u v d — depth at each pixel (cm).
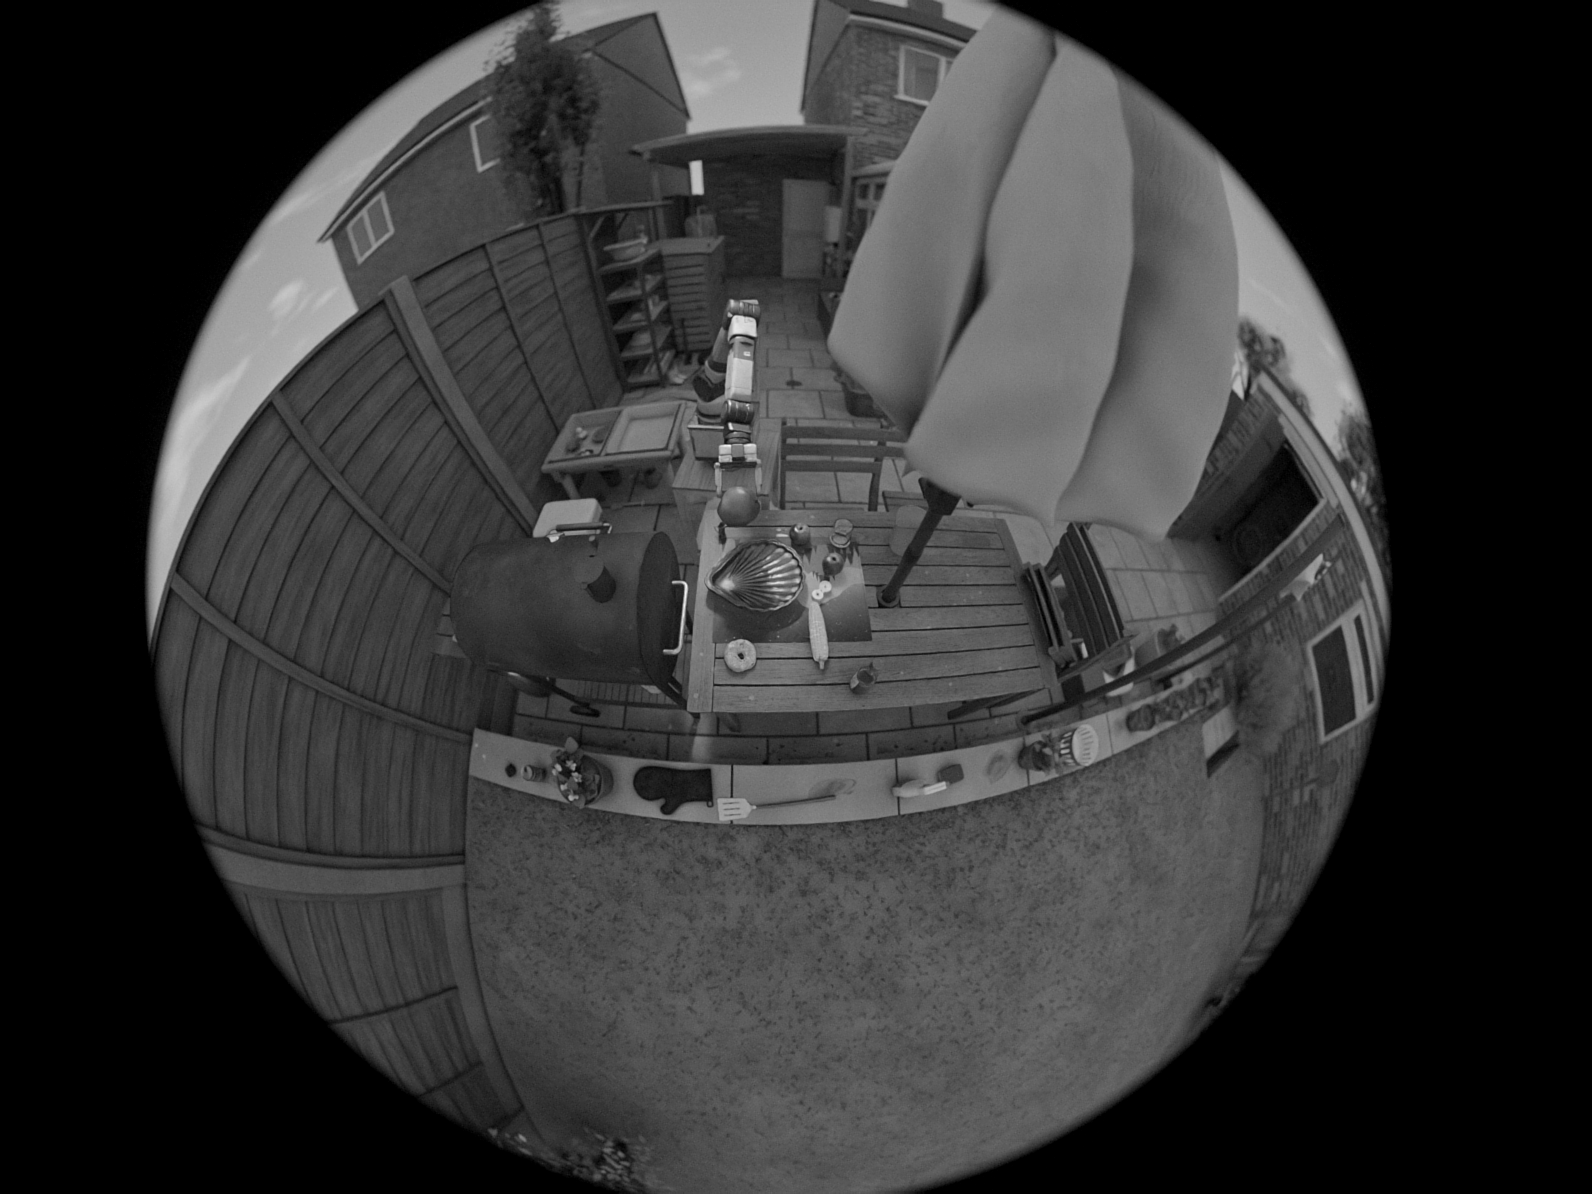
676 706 141.4
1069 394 21.3
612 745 152.0
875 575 113.7
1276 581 24.9
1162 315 13.9
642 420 209.9
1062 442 26.7
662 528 214.6
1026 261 15.0
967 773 116.1
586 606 77.7
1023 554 205.9
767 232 444.7
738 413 86.4
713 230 389.6
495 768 113.6
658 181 228.9
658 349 266.2
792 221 413.0
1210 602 182.8
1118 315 14.6
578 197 196.9
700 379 115.8
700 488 144.9
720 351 99.2
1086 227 9.7
